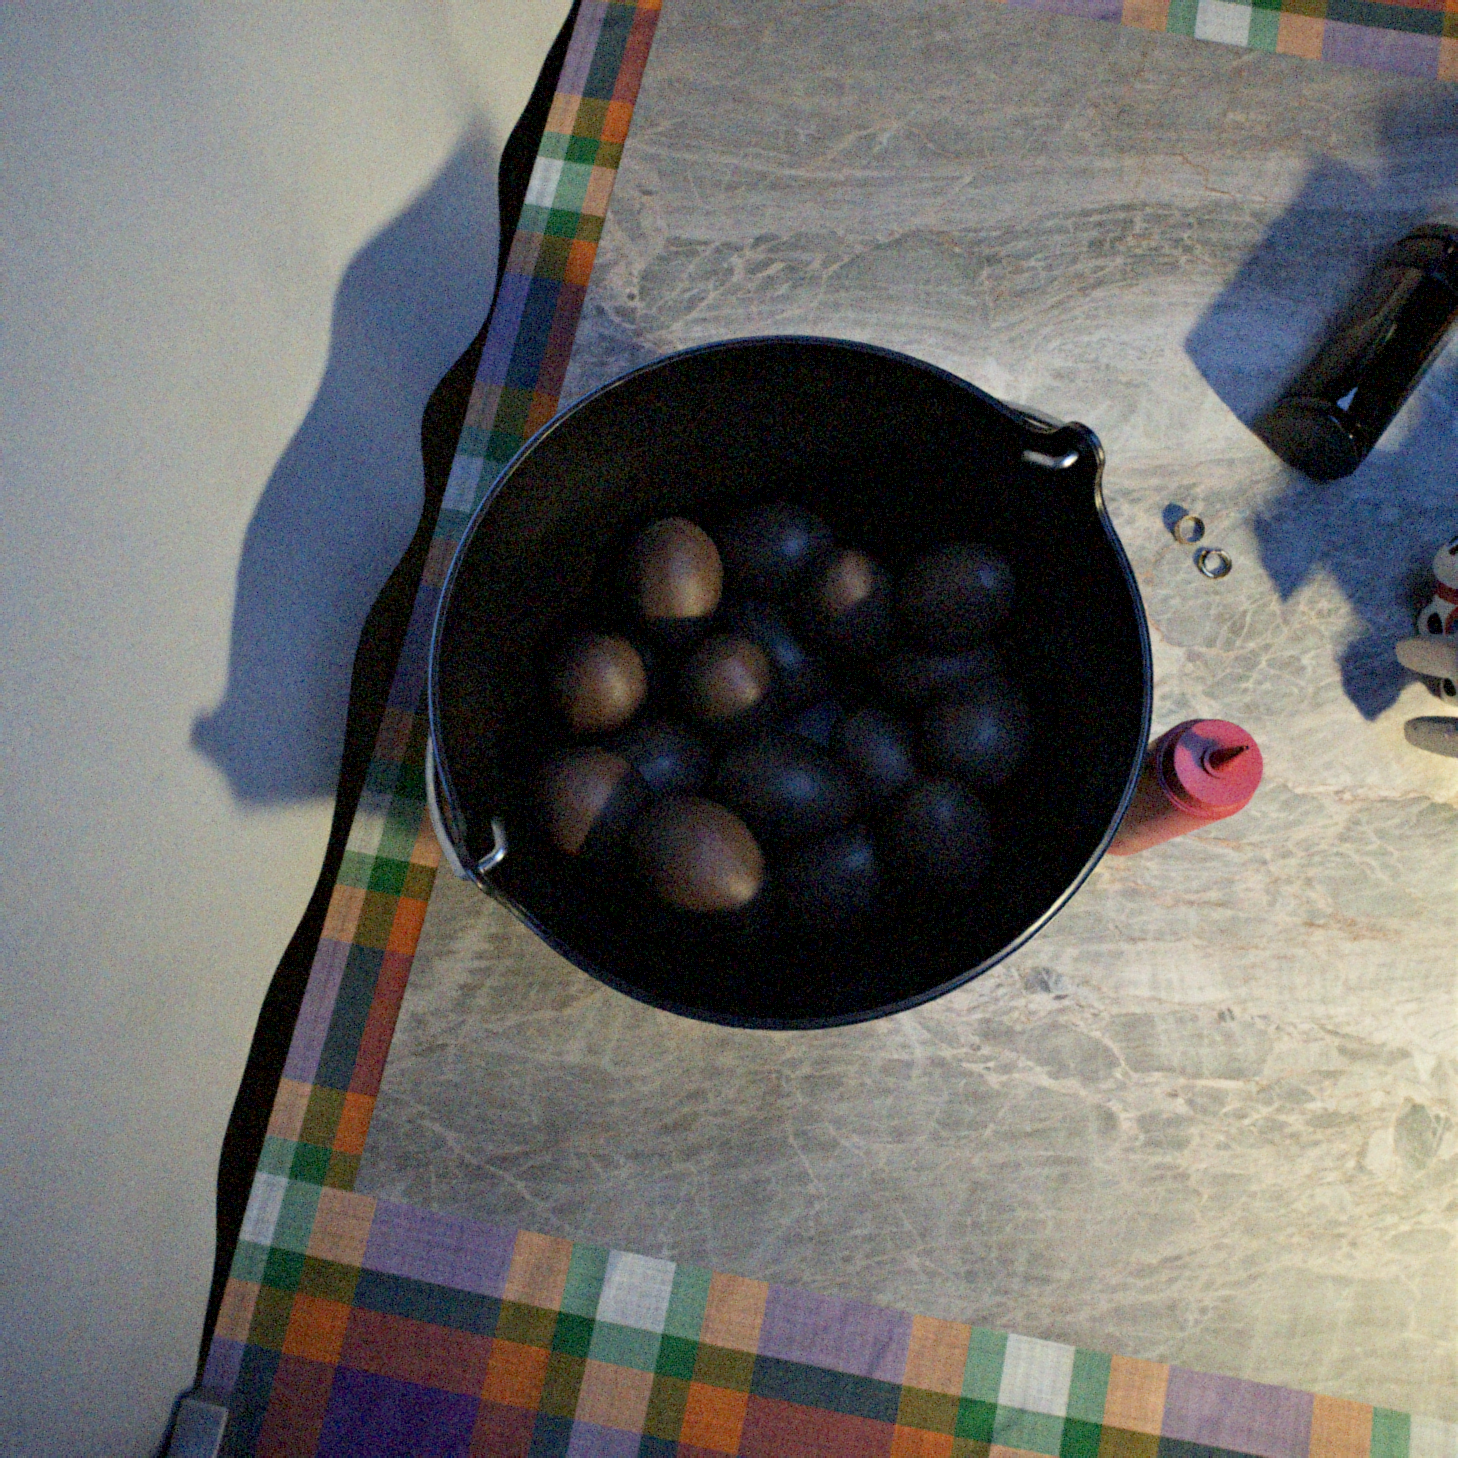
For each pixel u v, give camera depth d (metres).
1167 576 0.795
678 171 0.861
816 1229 0.708
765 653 0.648
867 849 0.640
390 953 0.743
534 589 0.634
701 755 0.659
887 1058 0.728
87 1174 0.568
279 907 0.709
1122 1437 0.684
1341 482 0.810
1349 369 0.755
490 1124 0.720
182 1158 0.667
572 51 0.884
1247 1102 0.723
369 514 0.731
